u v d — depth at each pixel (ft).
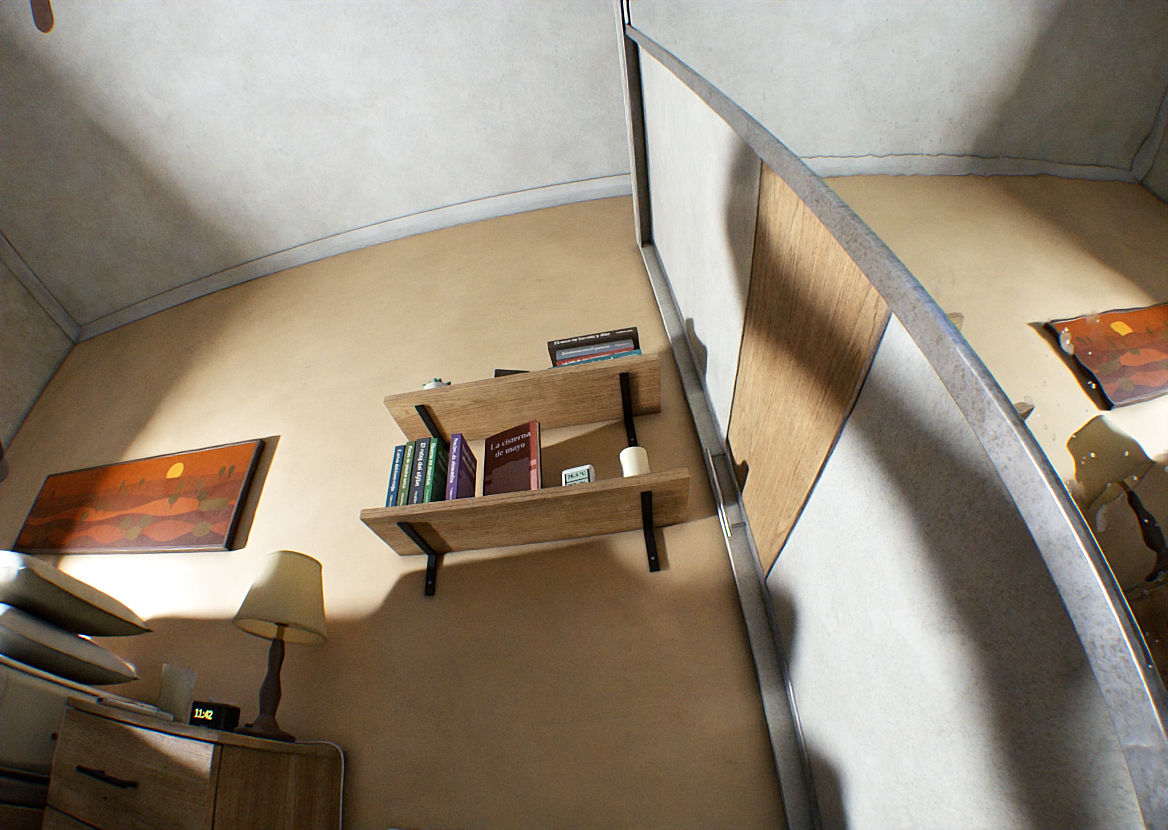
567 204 7.039
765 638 2.852
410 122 6.025
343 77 5.376
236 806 1.692
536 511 3.257
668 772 2.509
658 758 2.574
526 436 3.761
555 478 4.020
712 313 3.499
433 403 3.955
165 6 4.027
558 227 6.615
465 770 2.646
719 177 2.659
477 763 2.672
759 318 2.481
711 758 2.522
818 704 2.111
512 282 5.896
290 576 2.958
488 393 3.917
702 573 3.324
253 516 4.170
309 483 4.339
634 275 5.638
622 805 2.415
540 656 3.105
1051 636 0.705
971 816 0.867
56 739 1.798
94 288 7.057
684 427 4.160
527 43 5.369
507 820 2.419
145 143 5.367
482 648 3.185
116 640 3.384
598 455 4.105
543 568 3.526
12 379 6.074
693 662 2.935
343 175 6.482
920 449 1.208
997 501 0.895
